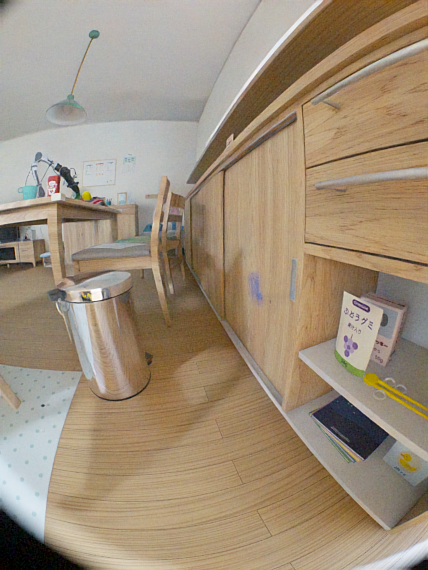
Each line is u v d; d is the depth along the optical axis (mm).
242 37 1168
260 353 622
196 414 496
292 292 454
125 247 961
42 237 2432
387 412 206
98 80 1491
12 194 2018
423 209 161
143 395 540
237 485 273
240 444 397
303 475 290
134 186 2985
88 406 424
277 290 508
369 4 158
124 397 499
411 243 178
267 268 552
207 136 2416
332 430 332
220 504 220
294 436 416
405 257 186
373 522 116
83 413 389
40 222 1195
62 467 185
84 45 874
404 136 163
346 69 206
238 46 1265
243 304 741
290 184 426
